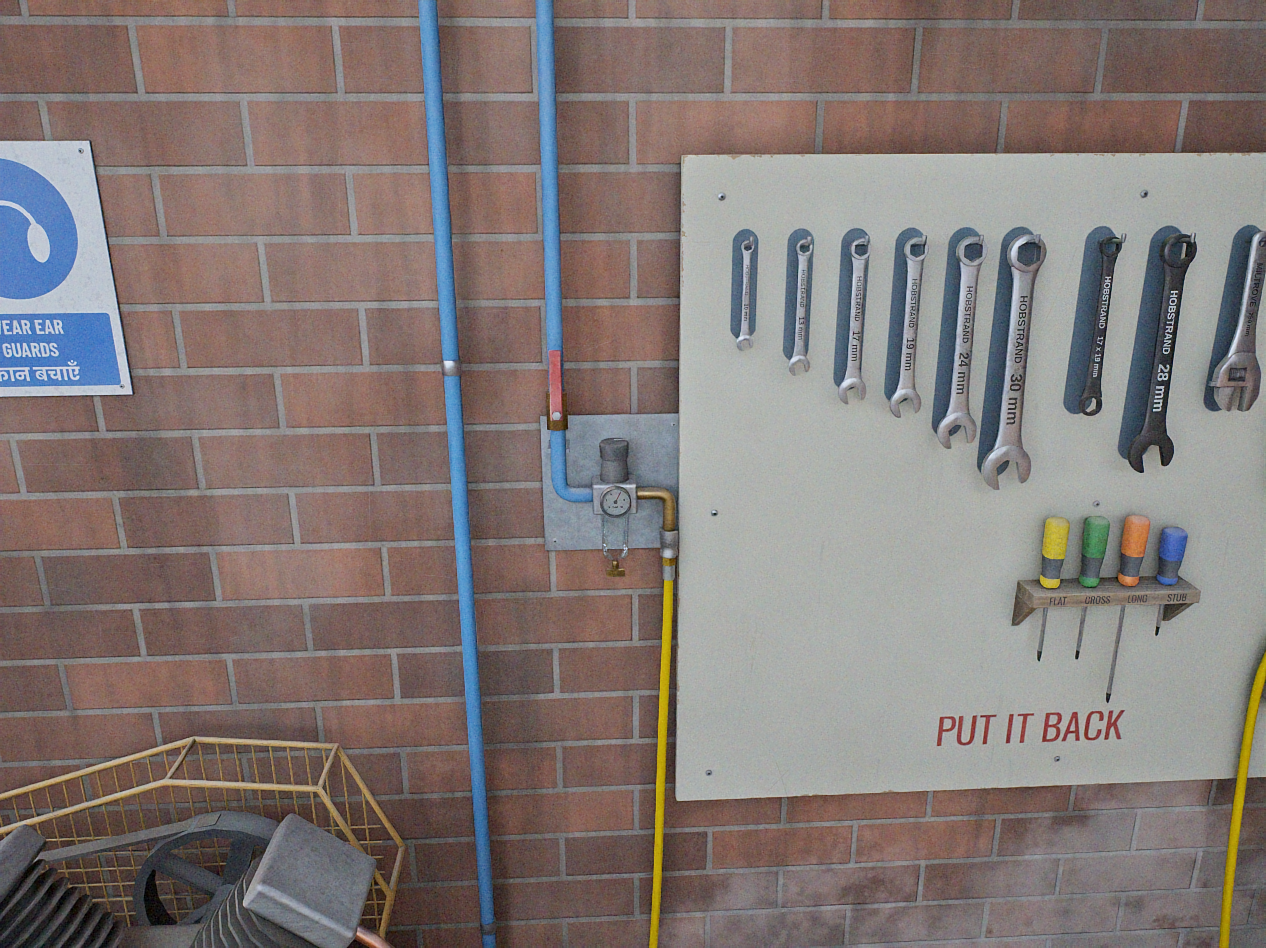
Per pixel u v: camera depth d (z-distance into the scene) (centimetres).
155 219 119.2
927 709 143.4
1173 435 132.0
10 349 122.7
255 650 138.2
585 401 129.7
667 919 157.6
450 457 125.2
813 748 144.3
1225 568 138.9
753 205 119.1
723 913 157.9
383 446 129.9
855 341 121.8
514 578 137.1
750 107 119.2
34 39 112.2
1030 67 119.7
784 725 142.8
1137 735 147.0
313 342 125.1
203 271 121.5
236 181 118.4
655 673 143.3
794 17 116.3
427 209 120.7
